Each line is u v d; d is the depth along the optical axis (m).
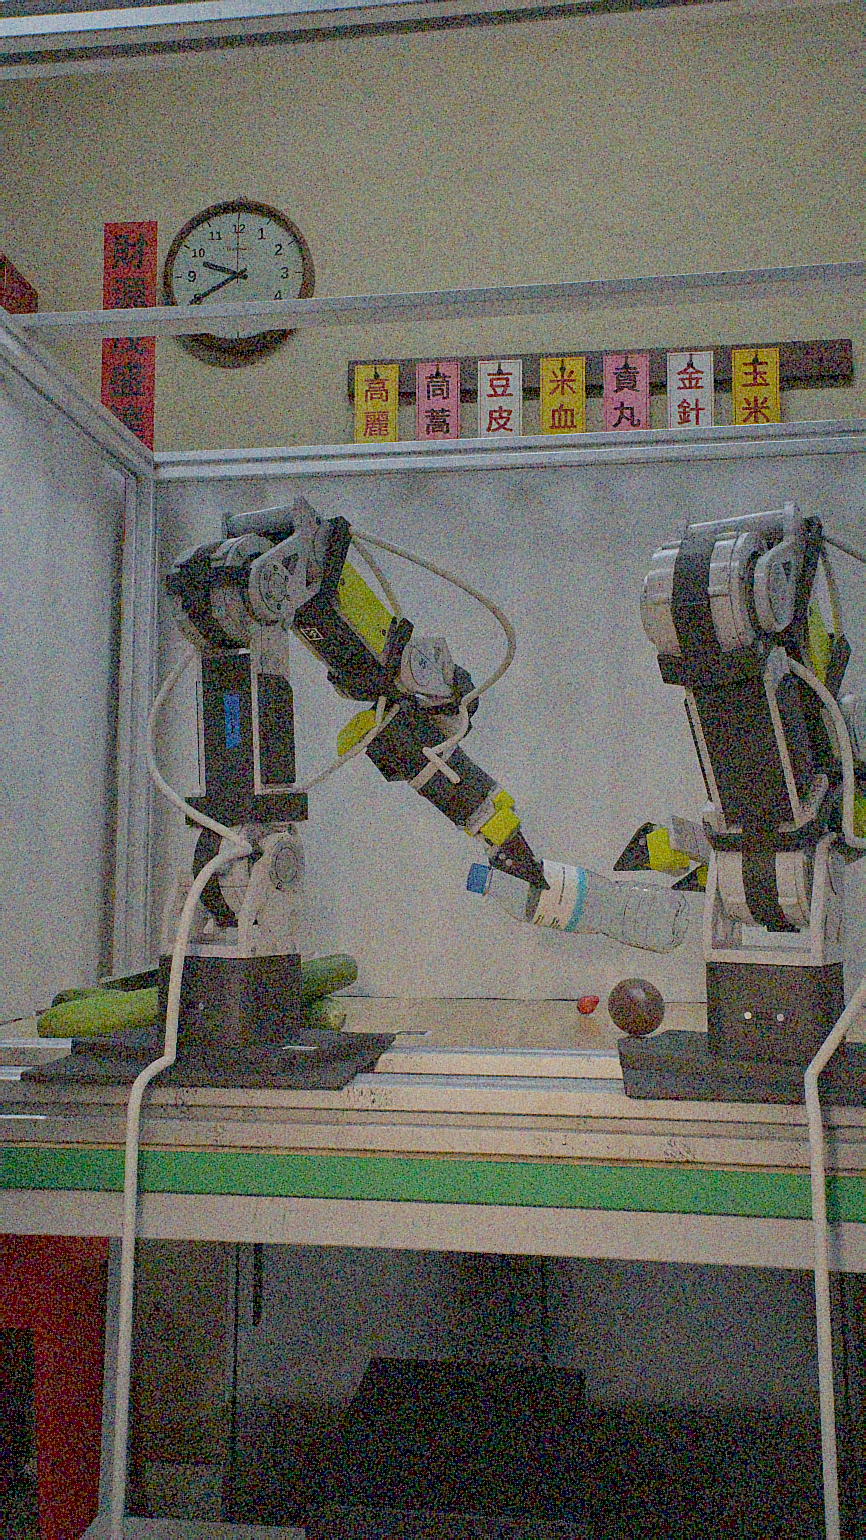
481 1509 1.005
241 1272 1.733
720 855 0.780
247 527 0.889
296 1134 0.727
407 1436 1.130
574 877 1.050
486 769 1.643
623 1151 0.700
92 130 2.416
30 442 1.442
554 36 2.342
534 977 1.595
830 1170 0.683
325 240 2.347
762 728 0.734
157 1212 0.731
